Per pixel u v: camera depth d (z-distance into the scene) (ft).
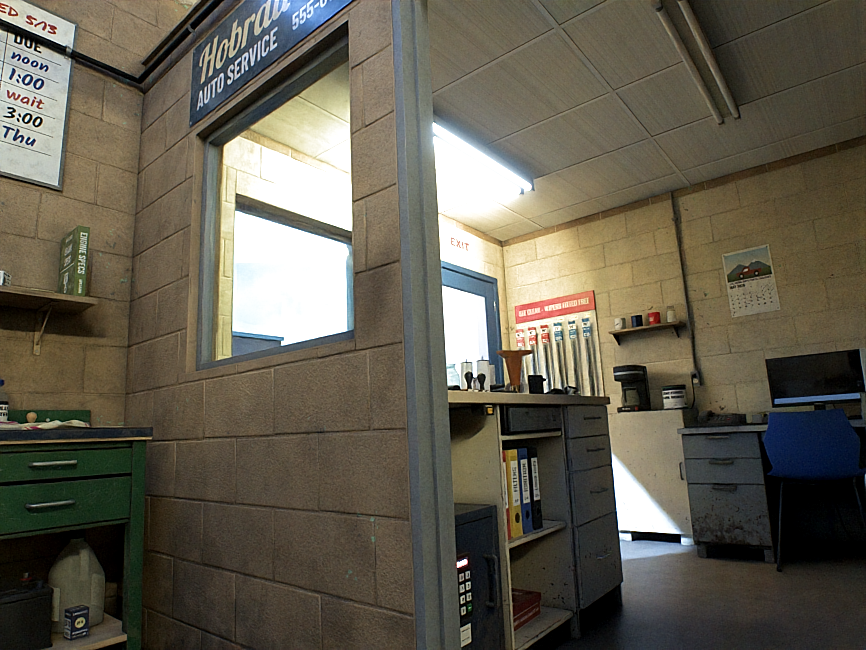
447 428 4.290
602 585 7.124
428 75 4.840
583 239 14.707
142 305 7.382
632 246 13.819
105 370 7.305
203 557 5.704
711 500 9.939
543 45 7.953
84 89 7.604
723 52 8.244
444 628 3.854
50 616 5.065
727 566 9.319
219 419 5.784
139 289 7.507
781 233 11.707
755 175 12.164
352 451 4.425
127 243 7.786
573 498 6.883
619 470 12.034
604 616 7.292
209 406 5.945
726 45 8.070
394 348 4.250
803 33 7.856
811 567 8.888
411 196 4.377
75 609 5.295
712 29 7.728
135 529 5.570
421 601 3.813
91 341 7.221
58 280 6.961
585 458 7.280
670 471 11.349
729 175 12.511
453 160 11.290
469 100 9.238
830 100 9.617
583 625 6.935
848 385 10.118
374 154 4.650
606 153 11.284
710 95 8.892
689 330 12.645
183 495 6.109
